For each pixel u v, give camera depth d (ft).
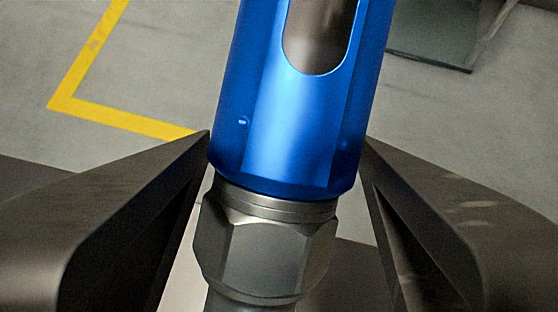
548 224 0.269
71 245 0.223
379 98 4.793
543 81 5.100
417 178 0.342
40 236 0.228
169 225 0.373
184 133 4.397
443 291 0.349
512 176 4.510
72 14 4.931
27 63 4.598
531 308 0.230
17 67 4.566
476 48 4.714
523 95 4.984
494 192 0.317
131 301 0.324
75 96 4.476
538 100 4.971
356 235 4.090
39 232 0.231
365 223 4.149
